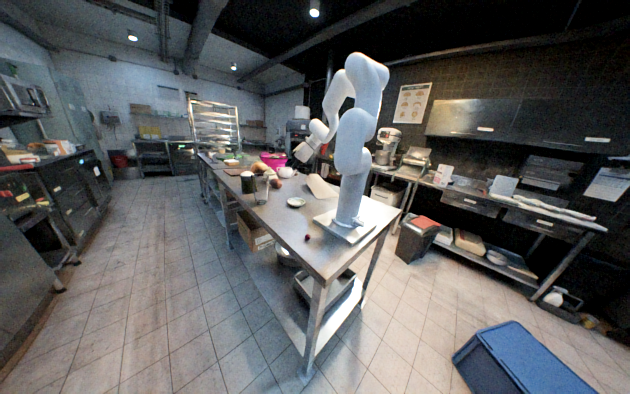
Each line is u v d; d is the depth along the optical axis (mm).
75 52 2315
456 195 1520
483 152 1725
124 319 852
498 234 1750
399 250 1695
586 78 1066
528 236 1549
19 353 620
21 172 852
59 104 1594
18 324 602
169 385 638
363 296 1103
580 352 837
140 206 2141
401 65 2133
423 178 1856
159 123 3534
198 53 2520
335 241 522
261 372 743
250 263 1203
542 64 1235
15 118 1215
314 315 513
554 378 535
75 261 1104
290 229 562
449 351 882
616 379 725
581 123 994
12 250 656
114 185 2730
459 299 1249
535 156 1339
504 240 1715
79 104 1962
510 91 1449
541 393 495
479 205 1396
